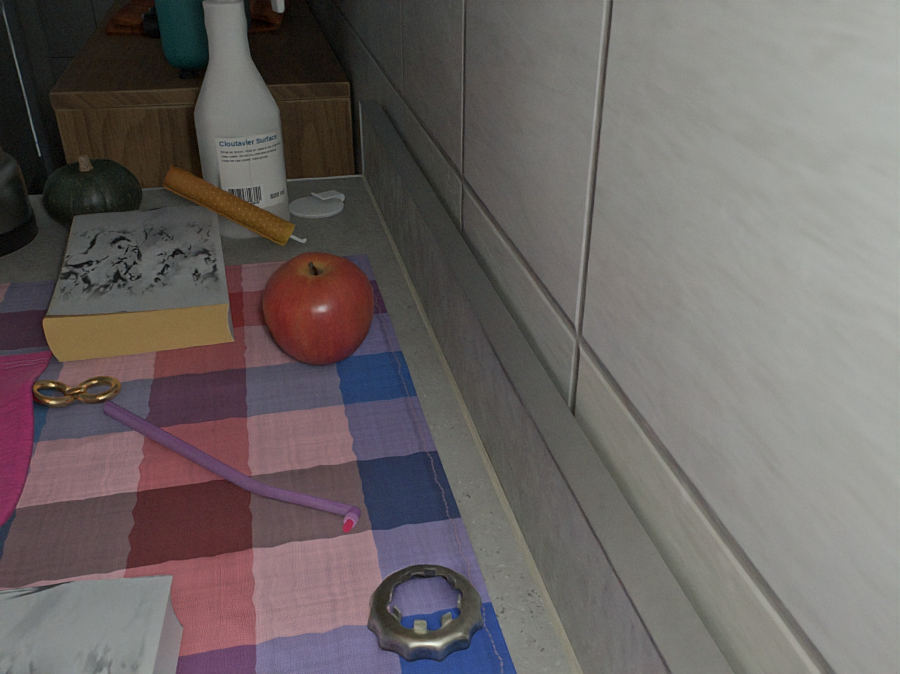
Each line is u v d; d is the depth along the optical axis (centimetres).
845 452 18.9
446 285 49.6
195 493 41.4
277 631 34.1
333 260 50.2
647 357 28.3
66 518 39.9
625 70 27.7
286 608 35.0
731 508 24.0
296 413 47.4
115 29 123.0
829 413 19.3
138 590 32.2
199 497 41.2
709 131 23.0
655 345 27.7
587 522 30.0
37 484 42.0
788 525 21.3
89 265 57.4
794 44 19.1
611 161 29.5
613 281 30.5
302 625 34.4
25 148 265.9
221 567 37.2
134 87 96.5
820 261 19.0
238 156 65.8
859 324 18.0
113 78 100.1
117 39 120.6
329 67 106.6
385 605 34.1
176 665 32.6
